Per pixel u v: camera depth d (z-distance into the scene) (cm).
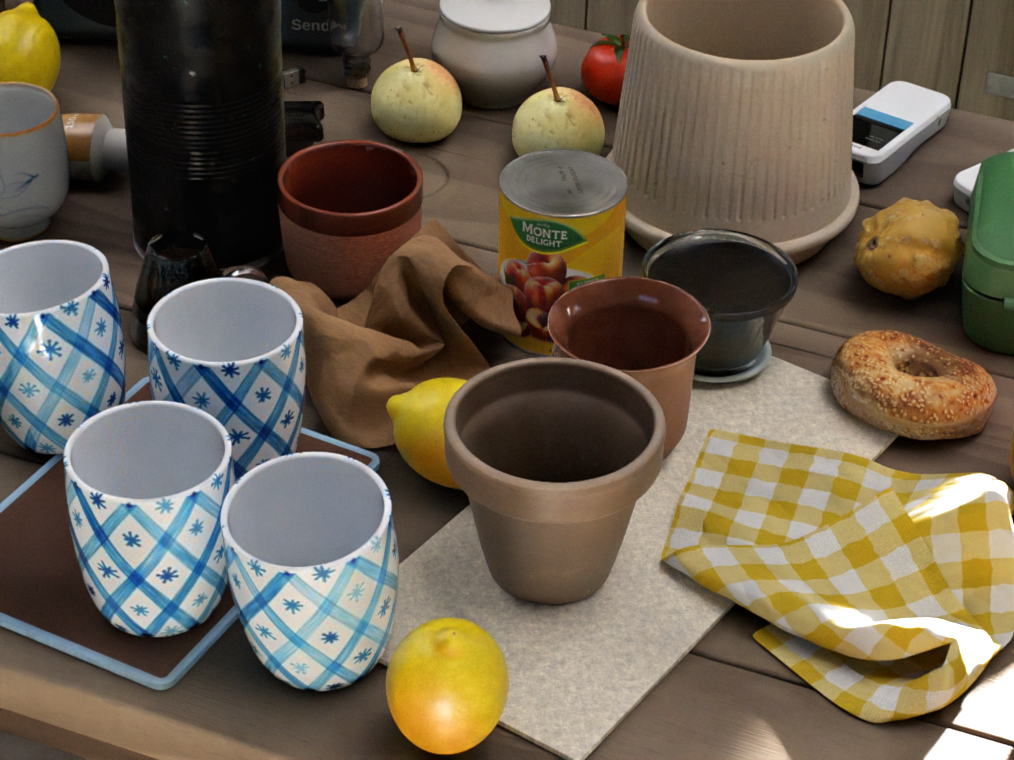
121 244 152.7
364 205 152.5
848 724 118.9
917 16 286.0
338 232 143.8
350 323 136.2
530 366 125.8
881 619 123.6
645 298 135.0
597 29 304.2
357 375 135.1
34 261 135.1
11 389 130.6
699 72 143.9
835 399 140.3
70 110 166.4
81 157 155.8
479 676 112.0
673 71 144.9
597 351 136.4
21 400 130.9
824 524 130.9
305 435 136.2
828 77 145.3
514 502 118.0
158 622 120.4
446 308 144.4
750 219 148.3
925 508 127.6
